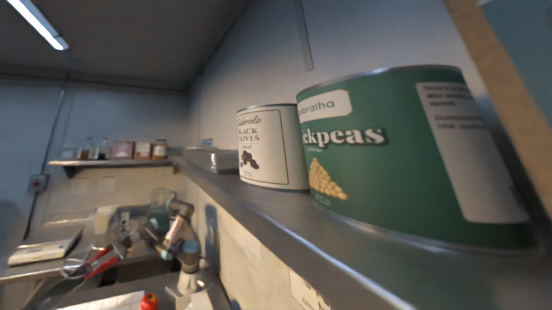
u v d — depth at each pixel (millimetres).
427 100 152
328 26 453
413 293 88
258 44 769
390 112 159
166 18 1110
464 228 125
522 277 100
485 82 103
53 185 1649
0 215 1494
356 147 170
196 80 1917
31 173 1629
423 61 284
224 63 1147
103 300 774
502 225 123
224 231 919
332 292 113
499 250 119
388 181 150
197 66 1791
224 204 279
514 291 90
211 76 1397
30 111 1758
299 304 457
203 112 1525
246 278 694
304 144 240
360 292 99
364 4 376
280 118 308
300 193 268
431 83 155
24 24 1176
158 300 780
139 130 2012
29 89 1807
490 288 92
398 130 154
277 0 669
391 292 89
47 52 1538
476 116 149
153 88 2171
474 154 137
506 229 122
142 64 1756
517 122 93
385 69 168
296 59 548
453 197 131
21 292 1408
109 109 1980
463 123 144
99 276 1343
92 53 1549
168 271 1402
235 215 242
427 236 132
